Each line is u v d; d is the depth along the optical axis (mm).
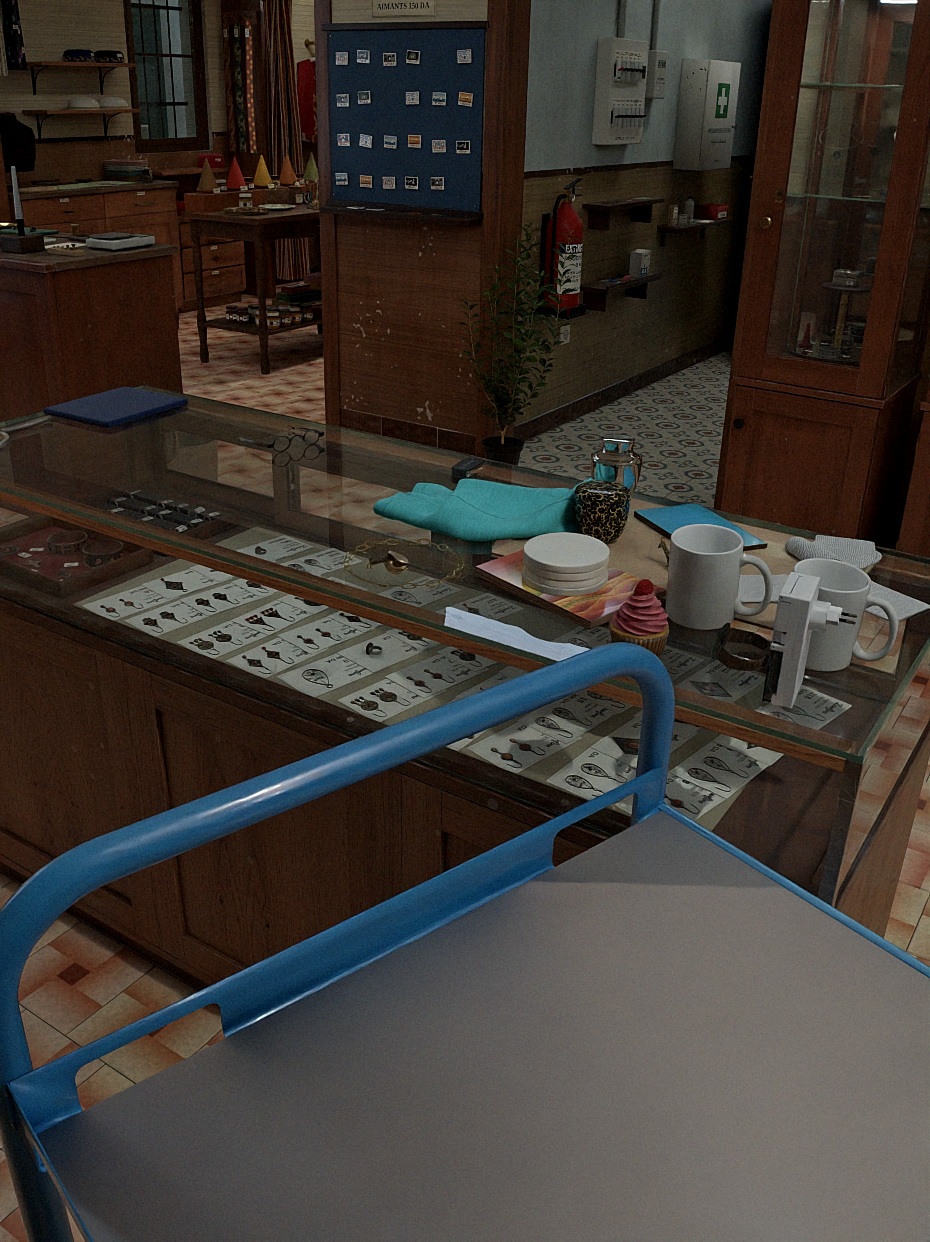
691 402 5531
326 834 1495
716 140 5397
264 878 1614
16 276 3480
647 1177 576
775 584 1339
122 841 574
